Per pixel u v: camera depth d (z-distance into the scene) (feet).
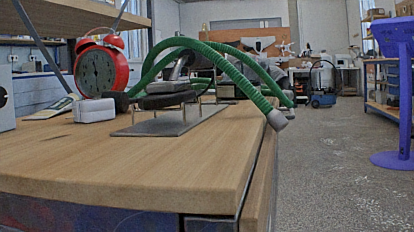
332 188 7.012
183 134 1.030
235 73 1.336
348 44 31.268
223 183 0.566
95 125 1.305
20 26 3.147
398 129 12.604
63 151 0.853
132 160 0.744
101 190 0.591
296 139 12.257
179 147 0.856
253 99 1.309
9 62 11.667
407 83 7.972
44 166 0.703
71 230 0.642
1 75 1.210
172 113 1.480
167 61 1.771
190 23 34.309
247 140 0.897
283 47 32.585
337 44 31.515
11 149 0.890
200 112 1.306
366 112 17.851
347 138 11.782
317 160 9.307
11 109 1.275
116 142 0.952
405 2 14.722
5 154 0.824
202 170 0.648
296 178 7.927
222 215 0.575
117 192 0.584
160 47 1.598
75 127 1.276
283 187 7.391
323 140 11.770
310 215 5.788
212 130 1.074
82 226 0.633
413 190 6.188
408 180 6.817
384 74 20.239
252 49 33.252
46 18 2.975
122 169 0.674
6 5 2.169
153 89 1.169
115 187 0.583
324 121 15.792
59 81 2.674
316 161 9.217
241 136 0.955
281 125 1.260
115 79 2.163
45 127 1.313
